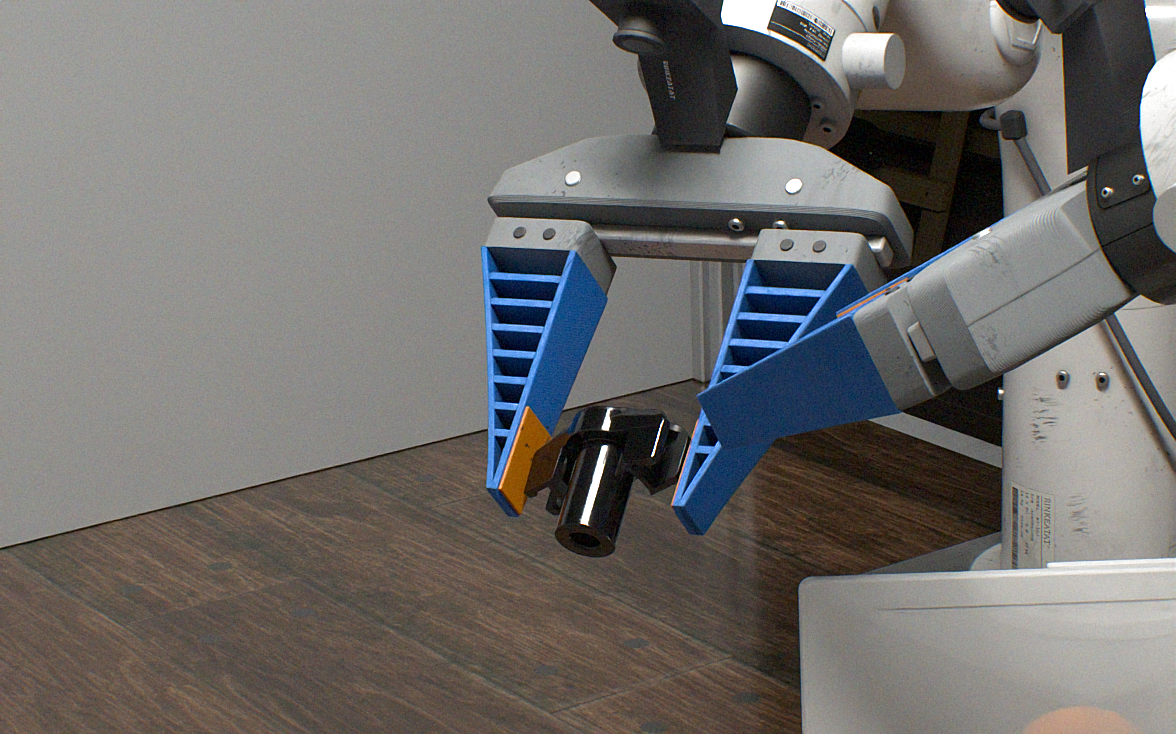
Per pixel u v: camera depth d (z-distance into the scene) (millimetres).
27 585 1527
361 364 1686
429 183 1685
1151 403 1370
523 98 1709
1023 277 776
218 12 1584
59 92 1541
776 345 939
